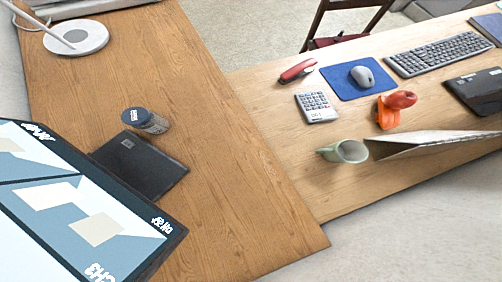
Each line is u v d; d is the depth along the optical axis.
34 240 0.147
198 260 0.323
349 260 0.285
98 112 0.423
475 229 0.261
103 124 0.412
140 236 0.211
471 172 0.436
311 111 0.497
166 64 0.479
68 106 0.427
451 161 0.472
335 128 0.498
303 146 0.477
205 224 0.344
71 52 0.466
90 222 0.192
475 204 0.315
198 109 0.433
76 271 0.143
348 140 0.399
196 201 0.358
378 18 0.918
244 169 0.384
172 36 0.516
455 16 0.681
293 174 0.449
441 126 0.509
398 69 0.563
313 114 0.492
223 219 0.348
